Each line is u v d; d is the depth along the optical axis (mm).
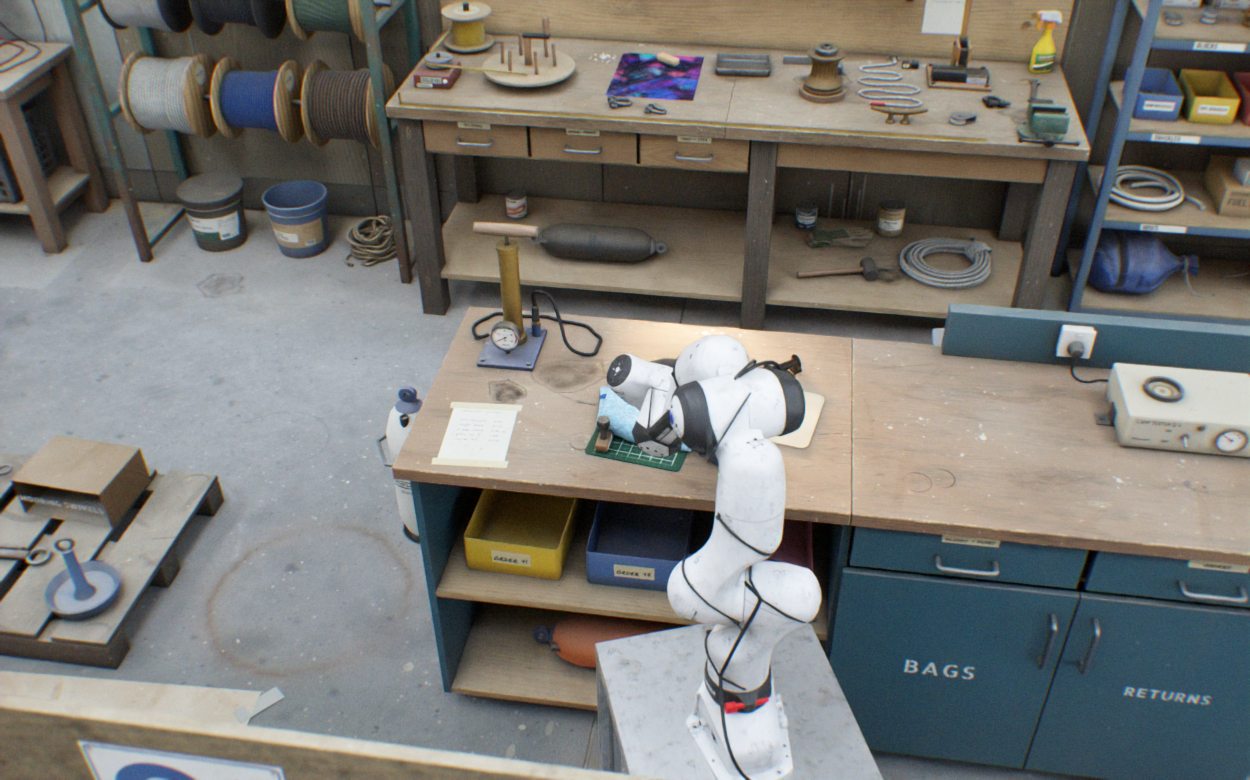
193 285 4811
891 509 2425
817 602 1912
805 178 4811
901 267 4543
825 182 4808
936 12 4305
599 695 2343
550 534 2972
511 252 2720
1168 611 2477
